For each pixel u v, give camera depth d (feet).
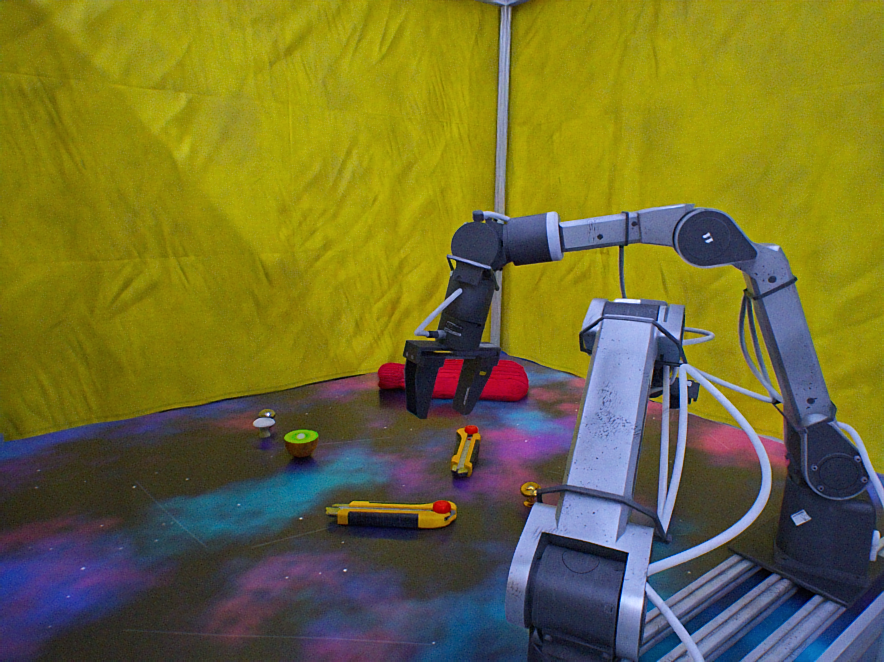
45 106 3.255
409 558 2.360
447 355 2.434
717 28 3.592
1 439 3.325
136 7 3.425
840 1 3.087
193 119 3.706
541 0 4.667
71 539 2.456
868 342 3.153
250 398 4.166
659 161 4.004
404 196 4.725
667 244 2.124
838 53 3.115
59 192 3.362
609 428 1.583
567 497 1.499
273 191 4.064
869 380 3.169
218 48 3.713
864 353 3.175
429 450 3.362
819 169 3.252
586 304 4.656
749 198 3.565
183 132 3.675
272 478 3.003
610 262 4.405
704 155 3.748
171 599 2.104
